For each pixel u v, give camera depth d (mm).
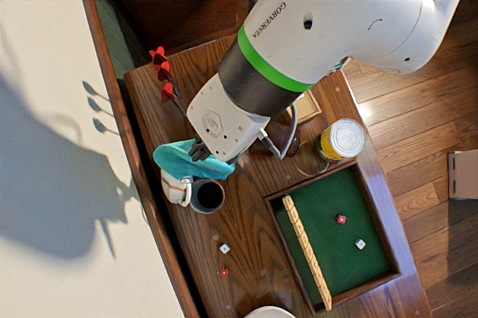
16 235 208
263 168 611
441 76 1458
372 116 1437
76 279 261
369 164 613
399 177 1412
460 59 1468
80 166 350
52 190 275
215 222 602
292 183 609
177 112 620
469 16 1491
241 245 598
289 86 272
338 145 515
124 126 536
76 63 438
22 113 266
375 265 586
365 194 583
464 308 1356
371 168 612
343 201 597
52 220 259
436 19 254
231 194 606
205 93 363
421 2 230
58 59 379
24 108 271
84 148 377
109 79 544
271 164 612
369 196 569
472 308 1356
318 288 530
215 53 631
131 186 506
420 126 1434
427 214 1397
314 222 593
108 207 388
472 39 1479
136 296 366
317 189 599
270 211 565
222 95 342
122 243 389
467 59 1469
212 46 633
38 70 319
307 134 617
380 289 590
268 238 599
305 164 612
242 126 343
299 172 611
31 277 207
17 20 303
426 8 237
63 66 388
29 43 315
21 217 220
